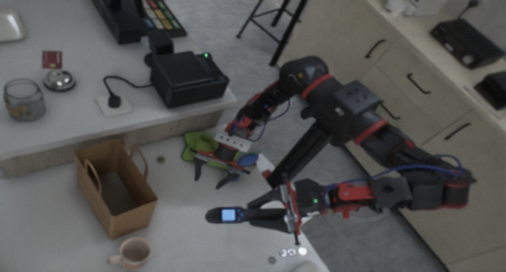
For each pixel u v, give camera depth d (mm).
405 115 2018
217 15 3034
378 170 2288
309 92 1067
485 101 1687
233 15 3084
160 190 1257
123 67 1321
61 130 1124
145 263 1113
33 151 1098
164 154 1339
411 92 1948
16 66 1216
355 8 2061
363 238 2186
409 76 1892
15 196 1134
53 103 1171
